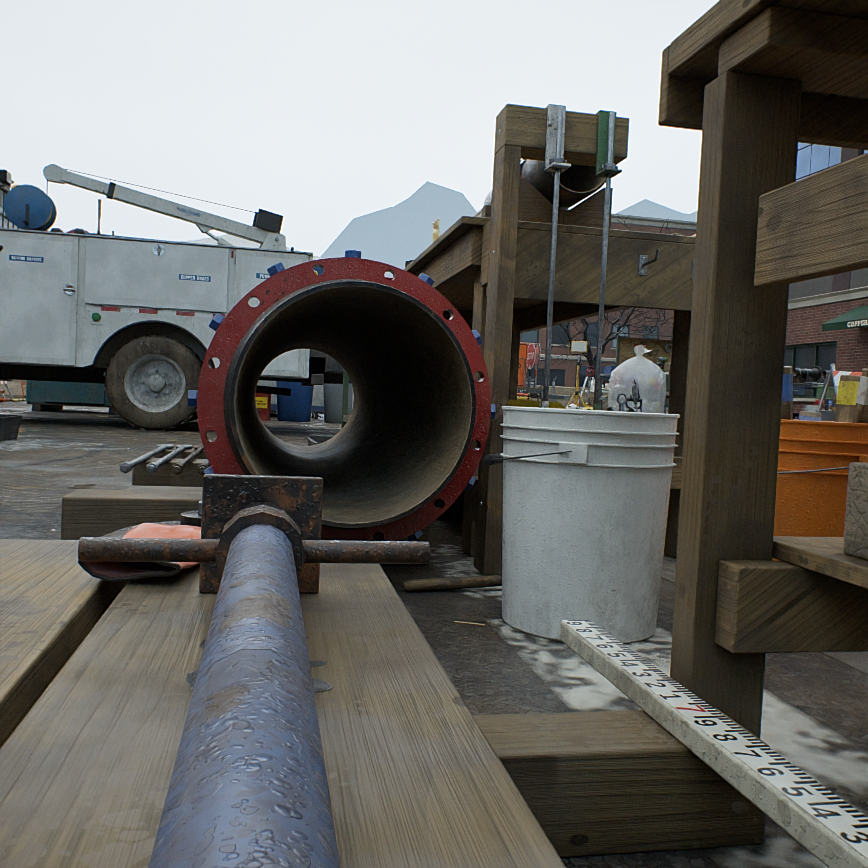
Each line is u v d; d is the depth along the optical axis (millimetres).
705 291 866
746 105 848
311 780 224
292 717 258
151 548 607
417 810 345
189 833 188
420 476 1688
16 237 6696
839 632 855
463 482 1657
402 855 310
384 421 2571
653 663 1221
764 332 864
